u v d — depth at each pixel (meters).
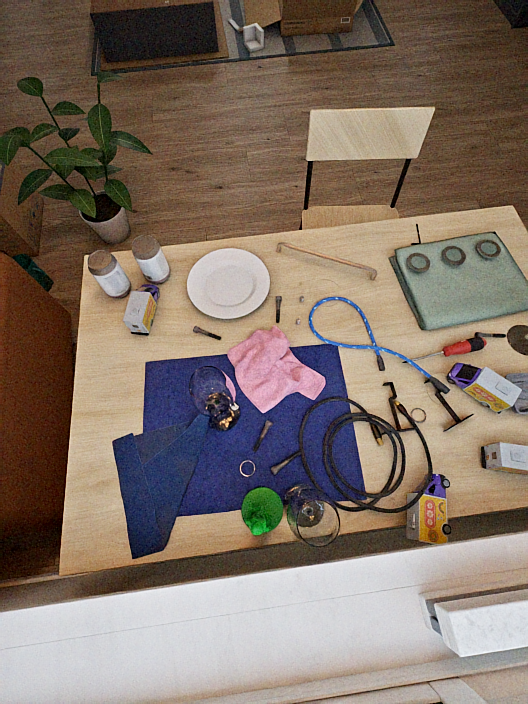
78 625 0.515
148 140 2.248
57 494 1.142
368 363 0.826
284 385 0.776
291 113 2.325
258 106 2.359
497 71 2.459
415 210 1.979
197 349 0.848
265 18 2.645
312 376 0.792
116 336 0.866
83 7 2.893
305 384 0.798
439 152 2.156
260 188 2.067
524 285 0.874
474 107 2.314
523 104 2.317
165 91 2.441
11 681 0.491
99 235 1.858
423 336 0.851
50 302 1.387
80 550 0.685
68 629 0.513
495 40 2.604
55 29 2.772
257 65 2.538
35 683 0.490
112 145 1.688
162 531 0.688
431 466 0.708
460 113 2.293
